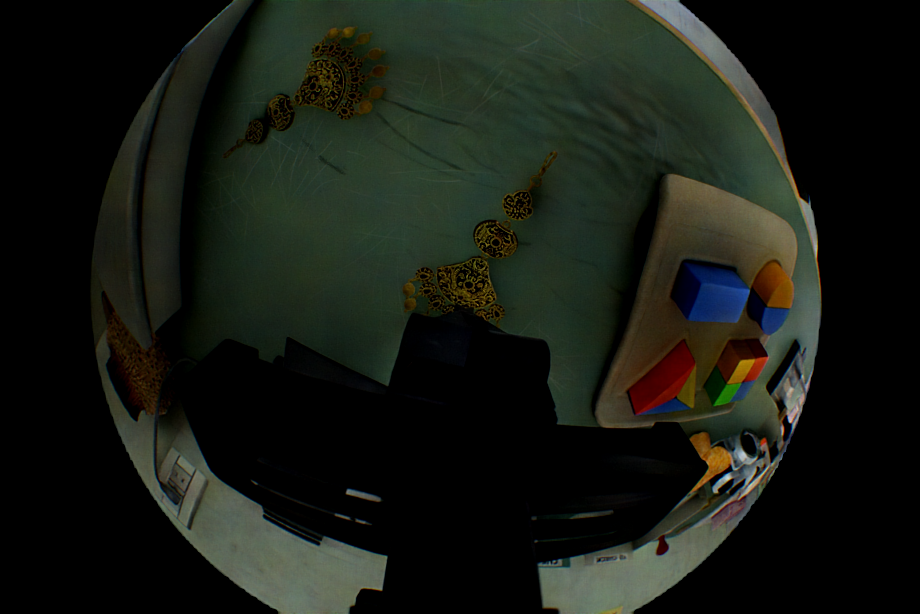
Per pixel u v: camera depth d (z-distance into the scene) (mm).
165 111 105
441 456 57
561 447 56
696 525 442
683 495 68
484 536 51
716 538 421
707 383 205
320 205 189
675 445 74
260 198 190
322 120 164
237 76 147
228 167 180
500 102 152
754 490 385
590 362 221
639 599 272
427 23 133
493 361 95
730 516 354
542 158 164
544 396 89
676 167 152
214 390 55
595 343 213
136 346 207
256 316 236
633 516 70
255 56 140
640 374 207
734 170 142
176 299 215
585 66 135
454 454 57
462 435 55
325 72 145
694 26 190
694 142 142
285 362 195
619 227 175
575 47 130
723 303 143
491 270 197
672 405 190
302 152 174
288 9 122
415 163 173
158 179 137
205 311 245
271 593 175
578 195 171
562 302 202
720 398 185
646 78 131
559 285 197
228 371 66
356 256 202
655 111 139
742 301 140
